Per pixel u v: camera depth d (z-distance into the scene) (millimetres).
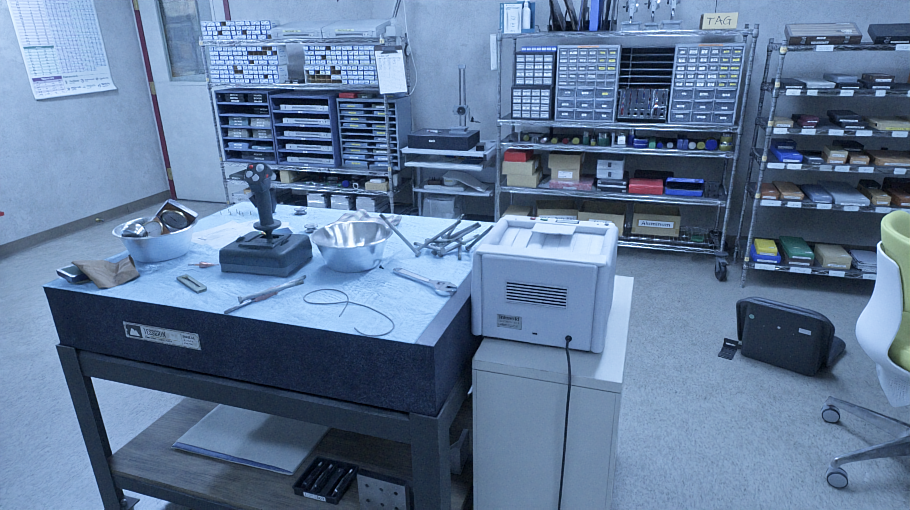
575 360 1505
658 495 2060
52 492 2128
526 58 3753
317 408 1518
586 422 1477
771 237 4209
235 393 1597
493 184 4538
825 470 2163
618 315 1735
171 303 1571
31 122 4497
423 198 4708
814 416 2459
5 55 4274
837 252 3536
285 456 1939
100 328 1685
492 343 1593
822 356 2710
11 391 2739
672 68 3743
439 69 4549
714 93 3499
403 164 4401
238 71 4495
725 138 3541
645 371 2799
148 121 5532
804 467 2179
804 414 2473
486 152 4076
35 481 2183
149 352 1655
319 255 1889
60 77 4678
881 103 3724
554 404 1488
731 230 4279
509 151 4031
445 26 4420
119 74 5187
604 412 1450
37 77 4505
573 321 1502
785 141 3553
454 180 4403
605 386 1423
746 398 2584
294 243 1779
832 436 2339
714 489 2083
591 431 1481
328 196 4659
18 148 4423
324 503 1762
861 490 2068
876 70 3673
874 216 3957
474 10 4313
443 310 1505
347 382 1458
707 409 2515
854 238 4042
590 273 1442
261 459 1926
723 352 2949
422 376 1376
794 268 3528
